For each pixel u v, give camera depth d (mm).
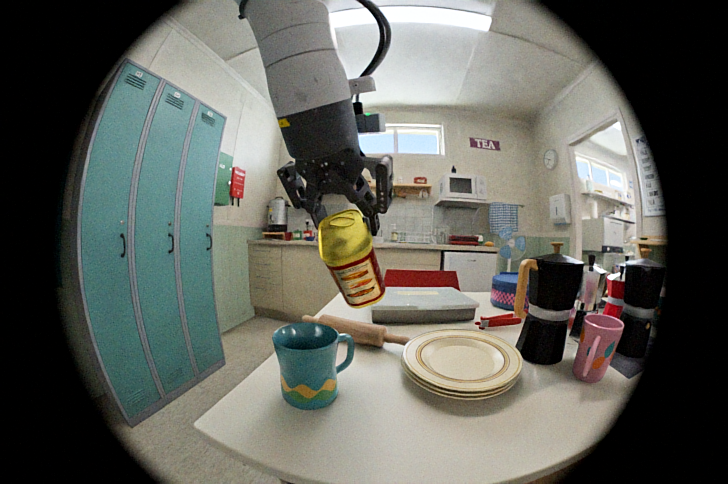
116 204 527
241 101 1740
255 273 2220
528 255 2226
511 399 193
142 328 659
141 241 689
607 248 1490
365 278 229
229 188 1671
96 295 425
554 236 1873
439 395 232
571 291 231
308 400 204
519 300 265
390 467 128
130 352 556
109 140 410
